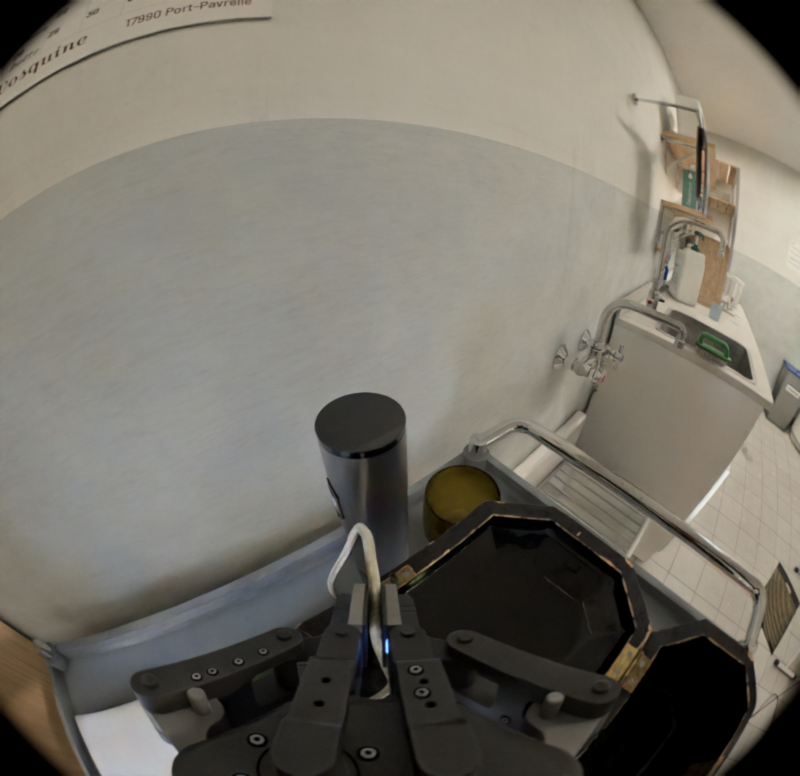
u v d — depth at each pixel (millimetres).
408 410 431
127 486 230
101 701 110
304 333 288
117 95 86
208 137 154
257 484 332
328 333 304
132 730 89
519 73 256
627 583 166
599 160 451
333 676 56
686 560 888
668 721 89
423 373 414
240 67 130
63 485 179
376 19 148
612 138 449
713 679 77
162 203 160
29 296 114
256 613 267
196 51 100
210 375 248
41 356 138
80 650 150
